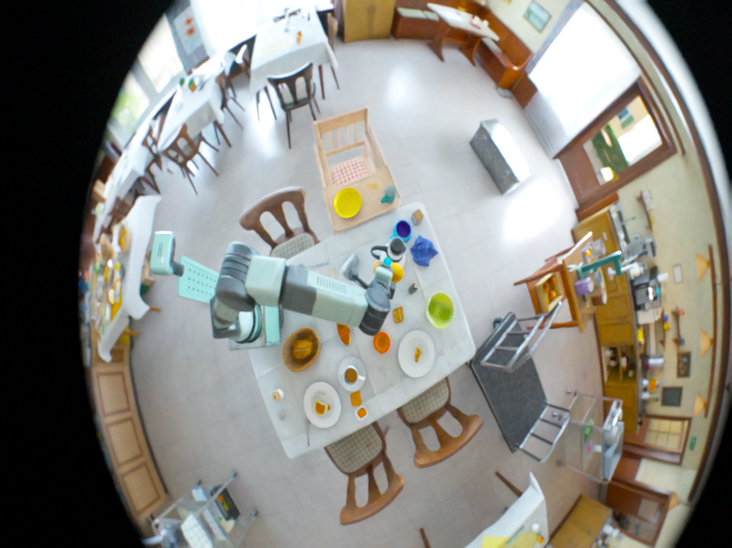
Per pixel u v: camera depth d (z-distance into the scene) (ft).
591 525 4.492
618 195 5.982
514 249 7.224
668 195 2.985
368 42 7.417
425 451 3.183
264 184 5.292
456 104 7.812
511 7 5.636
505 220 7.318
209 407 3.854
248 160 5.202
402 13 6.481
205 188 4.587
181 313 3.889
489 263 6.815
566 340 7.469
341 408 2.911
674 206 2.786
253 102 5.452
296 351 2.711
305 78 3.719
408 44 8.058
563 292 6.797
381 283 1.712
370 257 3.350
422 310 3.439
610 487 6.445
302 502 4.254
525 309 6.982
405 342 3.239
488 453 5.882
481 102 8.368
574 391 6.681
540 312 6.283
